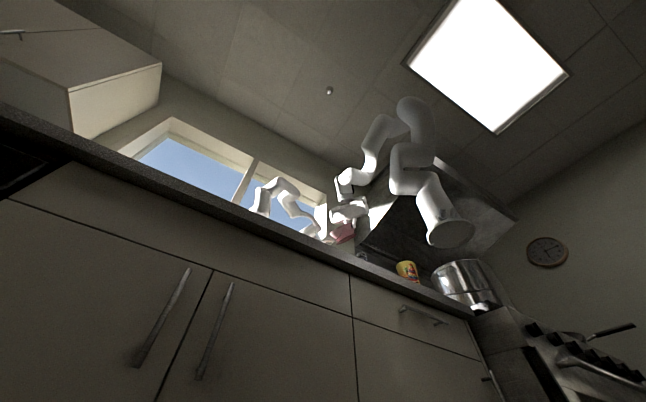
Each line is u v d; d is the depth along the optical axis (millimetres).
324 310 603
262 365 449
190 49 1955
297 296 590
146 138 1512
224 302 450
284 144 2329
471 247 1984
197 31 1869
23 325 331
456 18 1691
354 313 646
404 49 1846
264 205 1144
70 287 383
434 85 1986
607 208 2010
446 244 688
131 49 1431
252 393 413
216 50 1946
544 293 2131
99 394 325
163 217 547
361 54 1889
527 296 2229
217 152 1887
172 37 1908
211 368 407
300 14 1752
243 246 607
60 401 305
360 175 1038
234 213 614
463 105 2073
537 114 2089
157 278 457
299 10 1737
